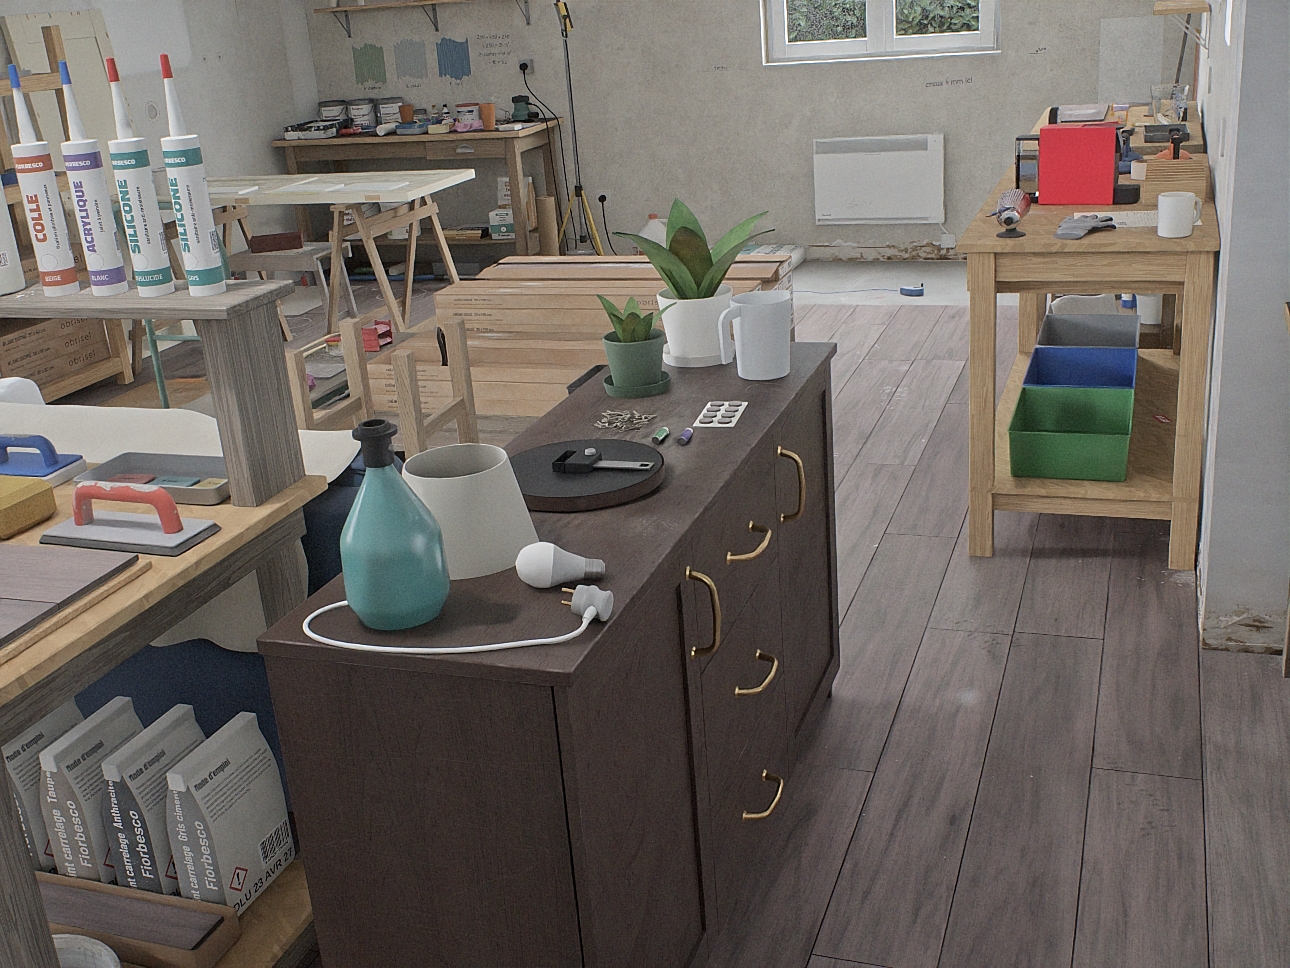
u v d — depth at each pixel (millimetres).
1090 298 4995
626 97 7474
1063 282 3413
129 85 6618
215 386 1930
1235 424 2927
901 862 2472
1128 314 5030
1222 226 3159
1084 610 3336
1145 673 3032
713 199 7509
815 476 2737
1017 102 6812
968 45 6860
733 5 7113
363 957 1839
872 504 4079
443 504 1802
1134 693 2956
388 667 1636
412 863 1748
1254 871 2373
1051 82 6728
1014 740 2819
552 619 1678
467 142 7258
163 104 6849
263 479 1995
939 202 7024
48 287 2010
